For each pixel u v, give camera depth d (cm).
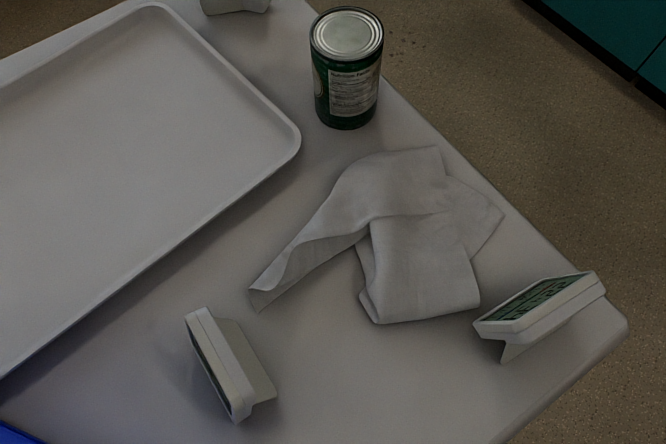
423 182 48.6
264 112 52.8
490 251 46.3
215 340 35.3
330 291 45.1
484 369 41.8
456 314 43.8
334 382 41.7
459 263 44.3
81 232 48.1
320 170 50.7
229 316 44.4
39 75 55.5
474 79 147.8
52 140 53.0
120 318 44.6
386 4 162.4
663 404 107.8
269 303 44.8
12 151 52.5
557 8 143.5
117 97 55.2
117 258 46.8
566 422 106.7
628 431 105.7
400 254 43.5
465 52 152.4
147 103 54.7
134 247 47.3
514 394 40.8
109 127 53.5
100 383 42.2
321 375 42.0
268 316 44.3
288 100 54.7
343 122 51.3
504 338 37.7
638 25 126.4
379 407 40.7
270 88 55.5
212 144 52.1
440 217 47.7
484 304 44.2
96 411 41.3
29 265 46.8
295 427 40.3
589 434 105.6
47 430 40.7
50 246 47.6
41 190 50.3
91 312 45.0
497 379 41.4
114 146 52.4
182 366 42.6
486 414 40.2
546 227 126.5
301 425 40.3
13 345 43.6
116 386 42.1
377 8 161.7
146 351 43.3
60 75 56.6
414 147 51.5
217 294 45.3
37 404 41.7
